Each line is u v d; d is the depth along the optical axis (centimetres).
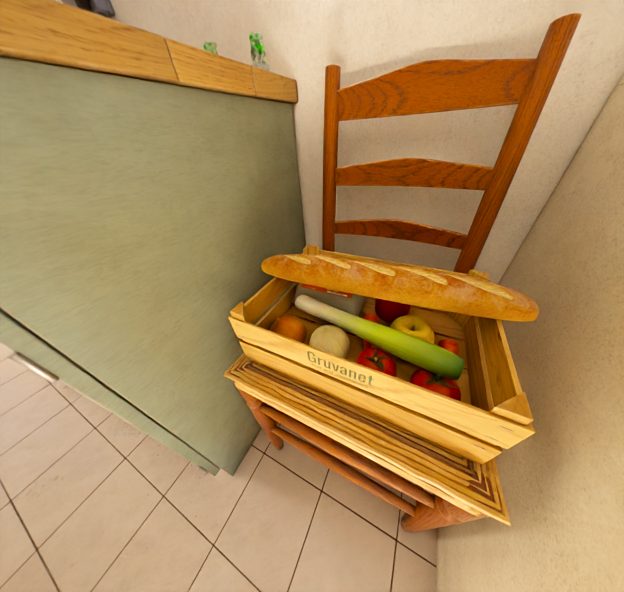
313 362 28.6
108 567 48.4
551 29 26.7
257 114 39.2
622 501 17.4
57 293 21.5
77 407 79.2
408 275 31.0
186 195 30.9
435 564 46.3
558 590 20.5
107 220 23.7
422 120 40.4
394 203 51.2
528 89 29.6
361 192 53.1
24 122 17.6
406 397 23.6
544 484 24.9
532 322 34.4
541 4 28.6
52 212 20.1
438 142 41.2
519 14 29.7
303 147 53.0
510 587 26.0
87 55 19.1
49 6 16.8
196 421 42.8
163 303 31.4
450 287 29.1
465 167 37.1
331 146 43.7
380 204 52.7
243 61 47.9
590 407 21.8
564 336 27.3
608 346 21.6
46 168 19.2
